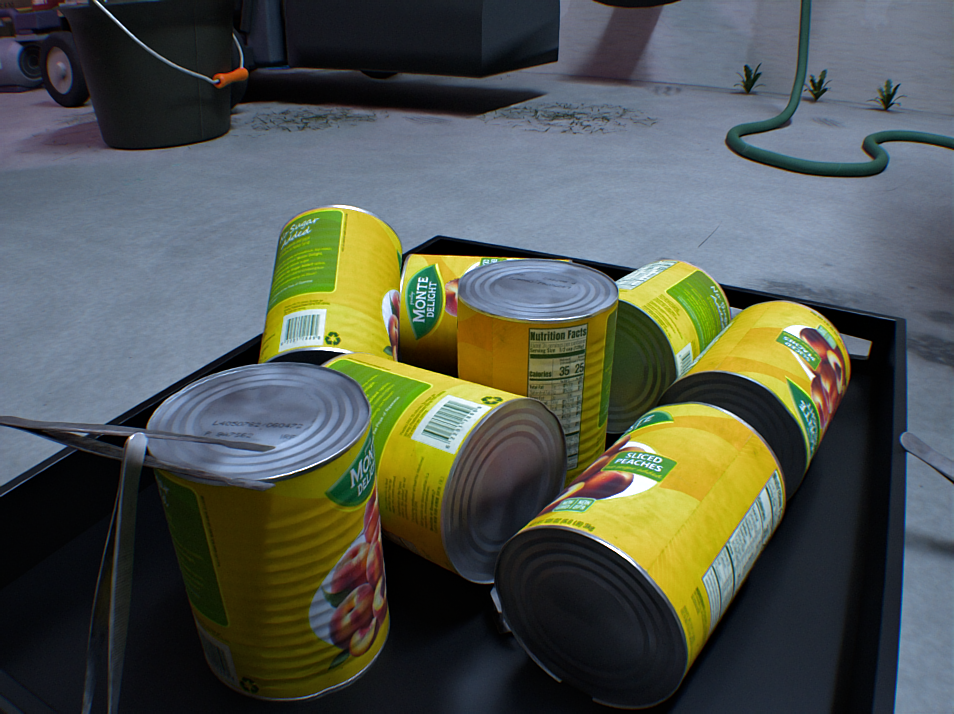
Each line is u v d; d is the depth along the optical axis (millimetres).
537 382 334
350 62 1438
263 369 282
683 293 416
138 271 682
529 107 1506
